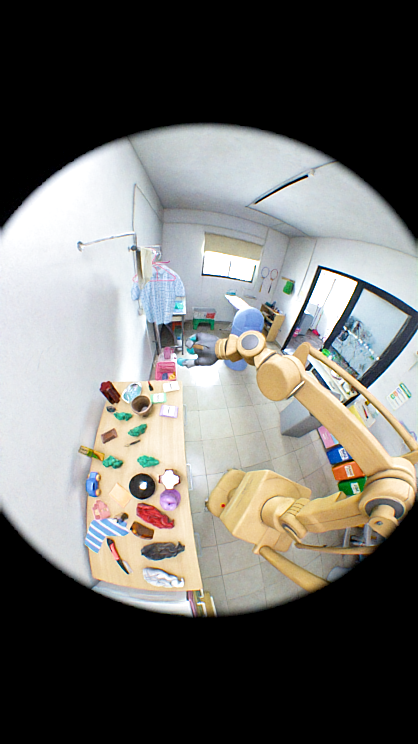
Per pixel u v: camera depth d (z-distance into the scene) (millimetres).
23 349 167
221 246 2007
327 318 3829
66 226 154
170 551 200
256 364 267
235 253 2130
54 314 281
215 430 1476
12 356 128
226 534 647
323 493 824
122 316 922
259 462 1215
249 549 502
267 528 277
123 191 301
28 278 121
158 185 592
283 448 1330
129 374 1127
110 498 330
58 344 326
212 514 741
